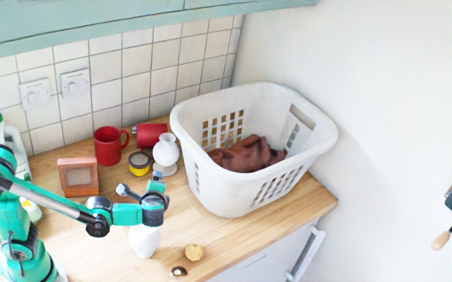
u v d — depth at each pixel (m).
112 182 1.162
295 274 1.572
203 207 1.147
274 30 1.268
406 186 1.028
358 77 1.058
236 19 1.352
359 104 1.083
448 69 0.838
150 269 0.966
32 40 0.675
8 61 0.953
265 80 1.379
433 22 0.833
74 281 0.902
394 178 1.055
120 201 1.087
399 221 1.078
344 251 1.300
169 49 1.261
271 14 1.256
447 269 0.978
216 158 1.092
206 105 1.158
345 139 1.163
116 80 1.211
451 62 0.827
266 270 1.311
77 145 1.255
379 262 1.182
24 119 1.089
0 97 0.998
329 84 1.151
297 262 1.538
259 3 0.961
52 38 0.698
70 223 1.026
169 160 1.171
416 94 0.928
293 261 1.443
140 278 0.942
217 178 0.980
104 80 1.183
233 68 1.508
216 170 0.929
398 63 0.944
